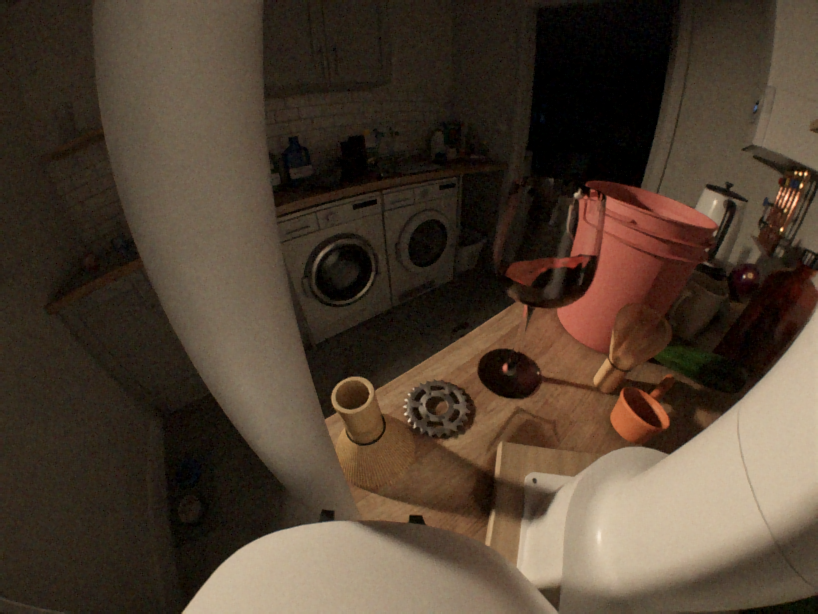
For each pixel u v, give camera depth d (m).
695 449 0.066
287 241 1.176
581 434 0.229
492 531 0.161
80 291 0.616
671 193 0.974
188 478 0.867
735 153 0.628
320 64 0.979
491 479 0.207
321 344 1.621
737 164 0.641
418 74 1.560
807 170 0.272
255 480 0.944
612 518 0.095
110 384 0.816
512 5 1.054
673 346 0.258
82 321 0.676
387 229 1.499
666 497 0.067
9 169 0.334
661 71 2.038
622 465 0.126
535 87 4.775
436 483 0.208
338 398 0.176
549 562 0.104
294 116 1.290
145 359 0.941
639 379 0.271
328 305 1.463
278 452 0.054
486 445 0.234
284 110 1.238
